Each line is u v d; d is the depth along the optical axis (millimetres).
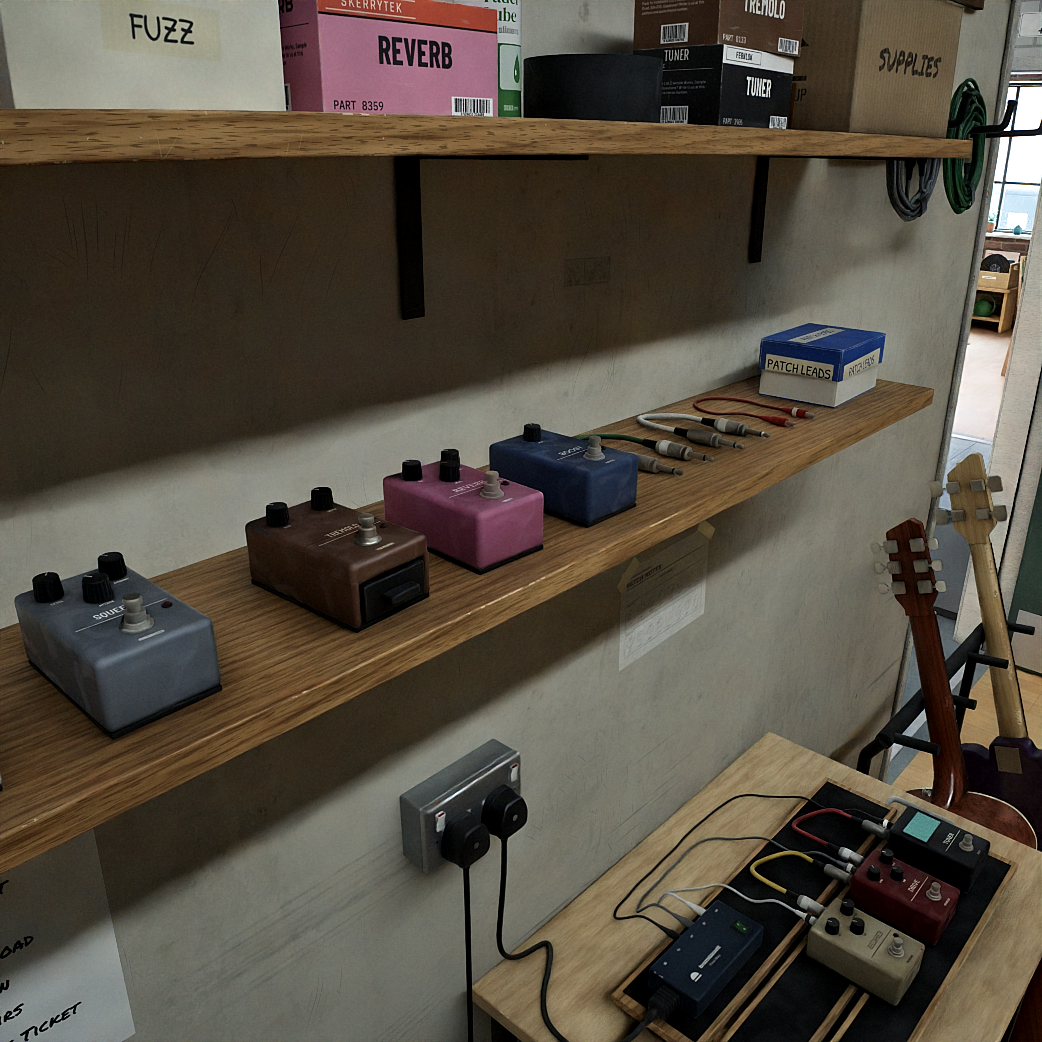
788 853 1252
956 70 1565
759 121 858
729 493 871
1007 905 1227
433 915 1072
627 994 1068
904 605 1571
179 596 658
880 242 1505
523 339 927
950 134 1377
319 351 750
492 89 608
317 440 772
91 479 637
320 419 769
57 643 511
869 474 1737
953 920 1165
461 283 846
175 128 400
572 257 949
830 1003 1052
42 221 568
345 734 887
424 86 567
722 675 1483
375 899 986
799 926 1163
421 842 964
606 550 741
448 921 1098
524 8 813
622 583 1183
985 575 1781
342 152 466
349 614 606
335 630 613
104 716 491
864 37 889
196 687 528
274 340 716
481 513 676
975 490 1739
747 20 803
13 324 572
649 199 1019
